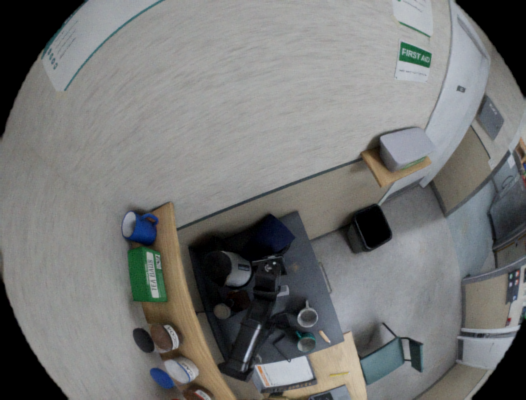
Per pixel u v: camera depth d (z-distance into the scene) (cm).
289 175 62.2
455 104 45.7
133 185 39.7
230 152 44.3
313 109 39.0
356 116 44.1
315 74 29.8
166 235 47.1
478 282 69.2
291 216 91.2
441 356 69.6
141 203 47.3
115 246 40.4
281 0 12.5
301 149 51.8
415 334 109.0
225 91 28.8
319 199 89.1
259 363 61.7
